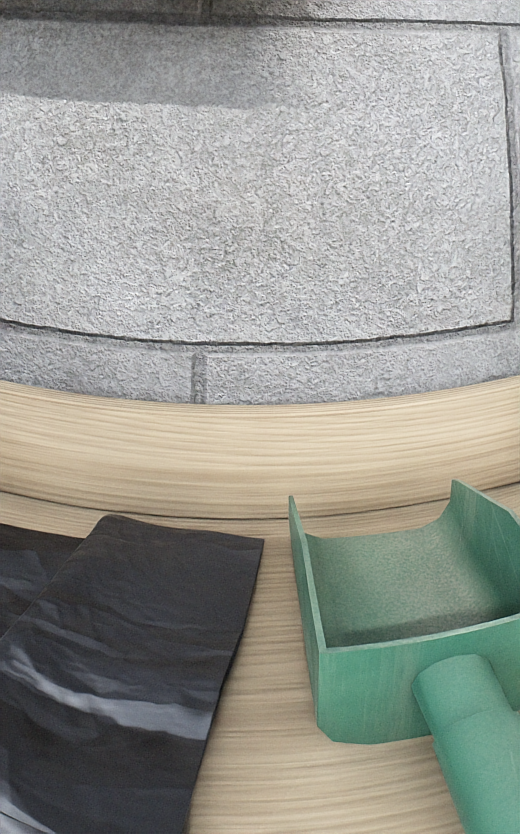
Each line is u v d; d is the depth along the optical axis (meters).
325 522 0.228
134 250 0.326
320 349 0.315
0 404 0.237
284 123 0.366
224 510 0.230
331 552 0.195
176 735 0.059
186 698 0.078
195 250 0.331
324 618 0.137
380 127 0.372
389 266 0.340
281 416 0.259
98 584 0.141
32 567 0.150
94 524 0.205
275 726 0.072
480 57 0.398
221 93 0.369
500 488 0.245
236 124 0.363
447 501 0.241
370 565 0.181
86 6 0.378
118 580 0.148
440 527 0.206
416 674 0.078
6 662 0.074
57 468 0.227
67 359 0.293
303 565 0.137
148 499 0.227
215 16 0.387
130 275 0.320
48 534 0.183
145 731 0.059
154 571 0.160
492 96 0.388
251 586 0.157
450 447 0.256
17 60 0.359
